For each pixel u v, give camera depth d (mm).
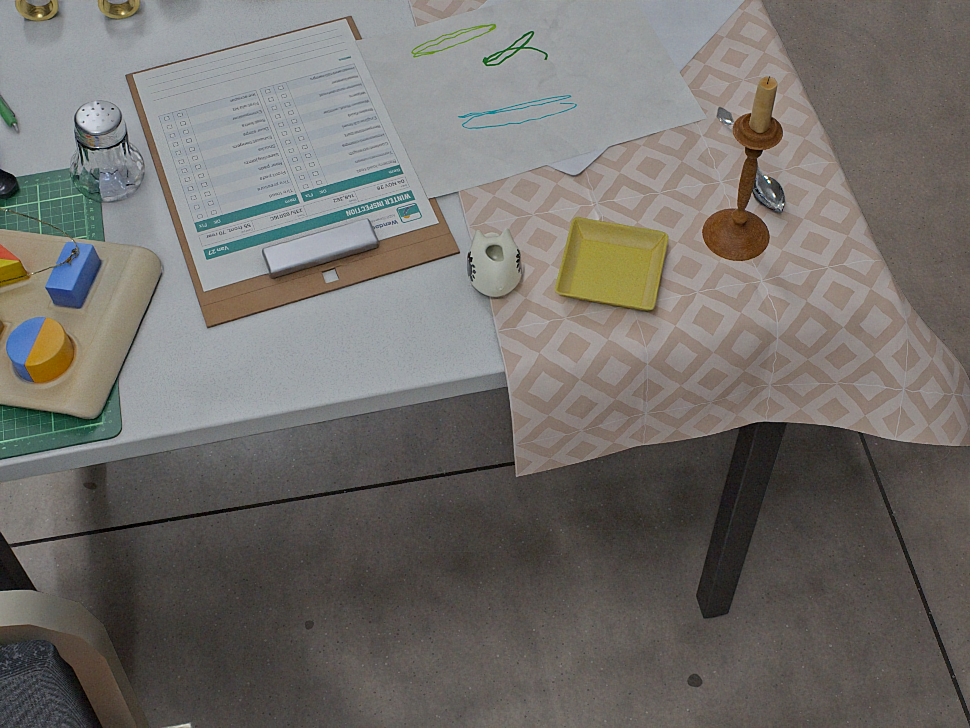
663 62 1420
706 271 1280
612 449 1309
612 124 1376
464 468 2024
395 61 1427
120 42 1449
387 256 1292
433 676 1856
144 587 1929
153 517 1987
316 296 1272
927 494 1993
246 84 1410
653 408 1279
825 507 1984
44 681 1016
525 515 1982
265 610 1909
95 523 1983
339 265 1287
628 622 1894
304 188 1336
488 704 1835
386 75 1415
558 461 1302
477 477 2016
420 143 1366
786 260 1285
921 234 2245
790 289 1264
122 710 1099
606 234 1291
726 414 1309
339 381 1223
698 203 1323
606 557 1946
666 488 2003
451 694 1842
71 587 1930
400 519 1981
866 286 1265
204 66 1424
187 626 1898
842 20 2506
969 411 1326
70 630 1012
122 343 1230
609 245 1292
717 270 1280
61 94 1410
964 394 1319
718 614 1883
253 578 1935
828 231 1300
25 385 1200
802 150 1353
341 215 1317
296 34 1447
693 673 1854
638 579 1928
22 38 1453
